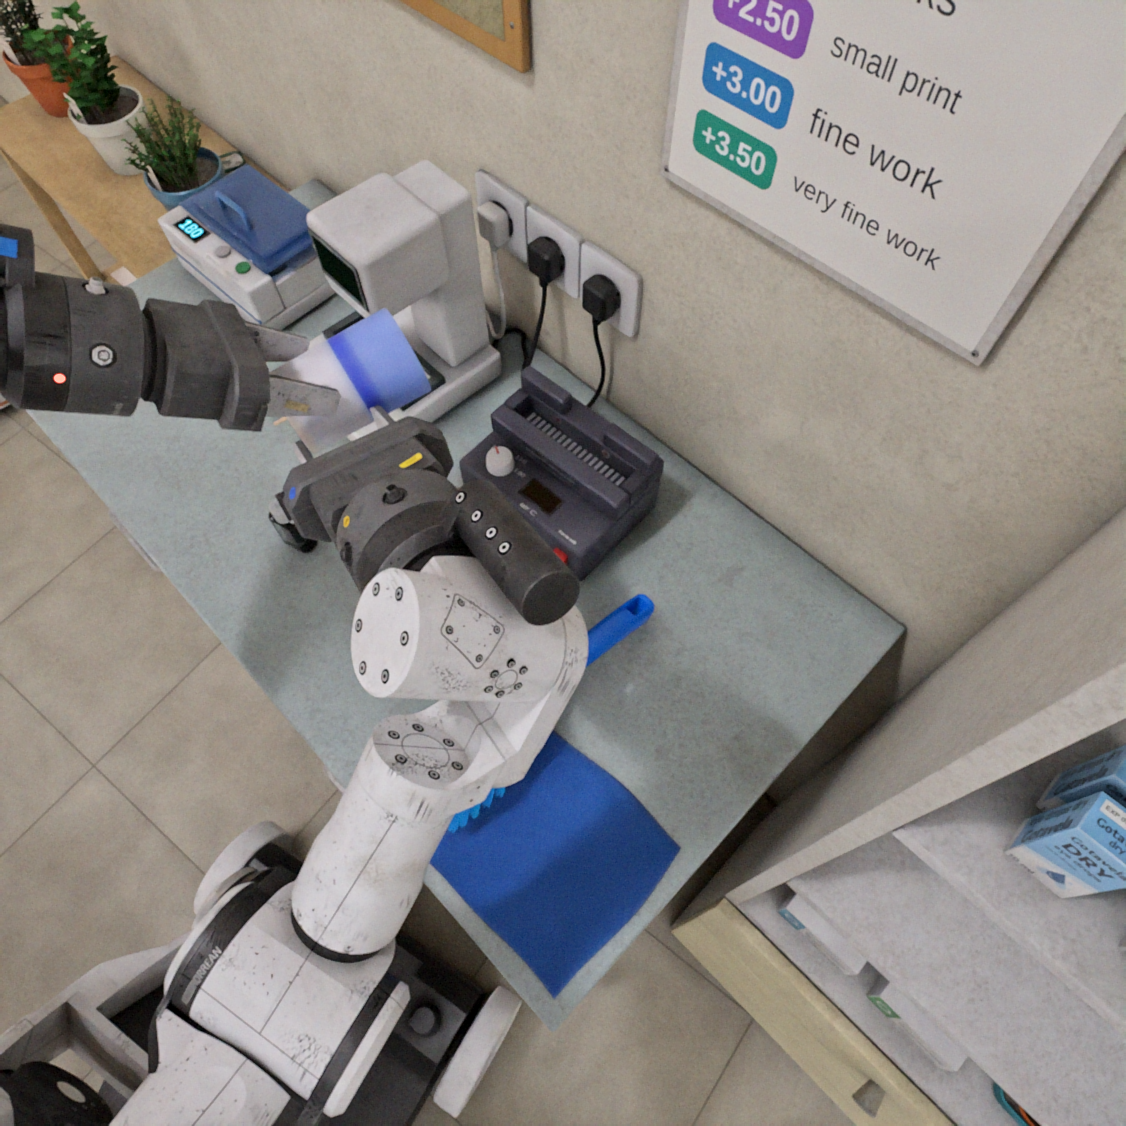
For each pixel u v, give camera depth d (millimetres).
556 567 390
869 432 725
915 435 687
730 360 803
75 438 1008
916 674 916
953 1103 871
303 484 526
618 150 729
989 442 635
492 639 401
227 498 961
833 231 604
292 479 534
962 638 815
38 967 1493
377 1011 459
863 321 650
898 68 493
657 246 774
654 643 864
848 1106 1215
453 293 897
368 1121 1232
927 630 849
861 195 567
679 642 864
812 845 640
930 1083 880
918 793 454
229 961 456
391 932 479
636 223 775
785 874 746
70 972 1488
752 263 698
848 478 786
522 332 1073
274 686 846
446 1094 1247
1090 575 478
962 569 750
